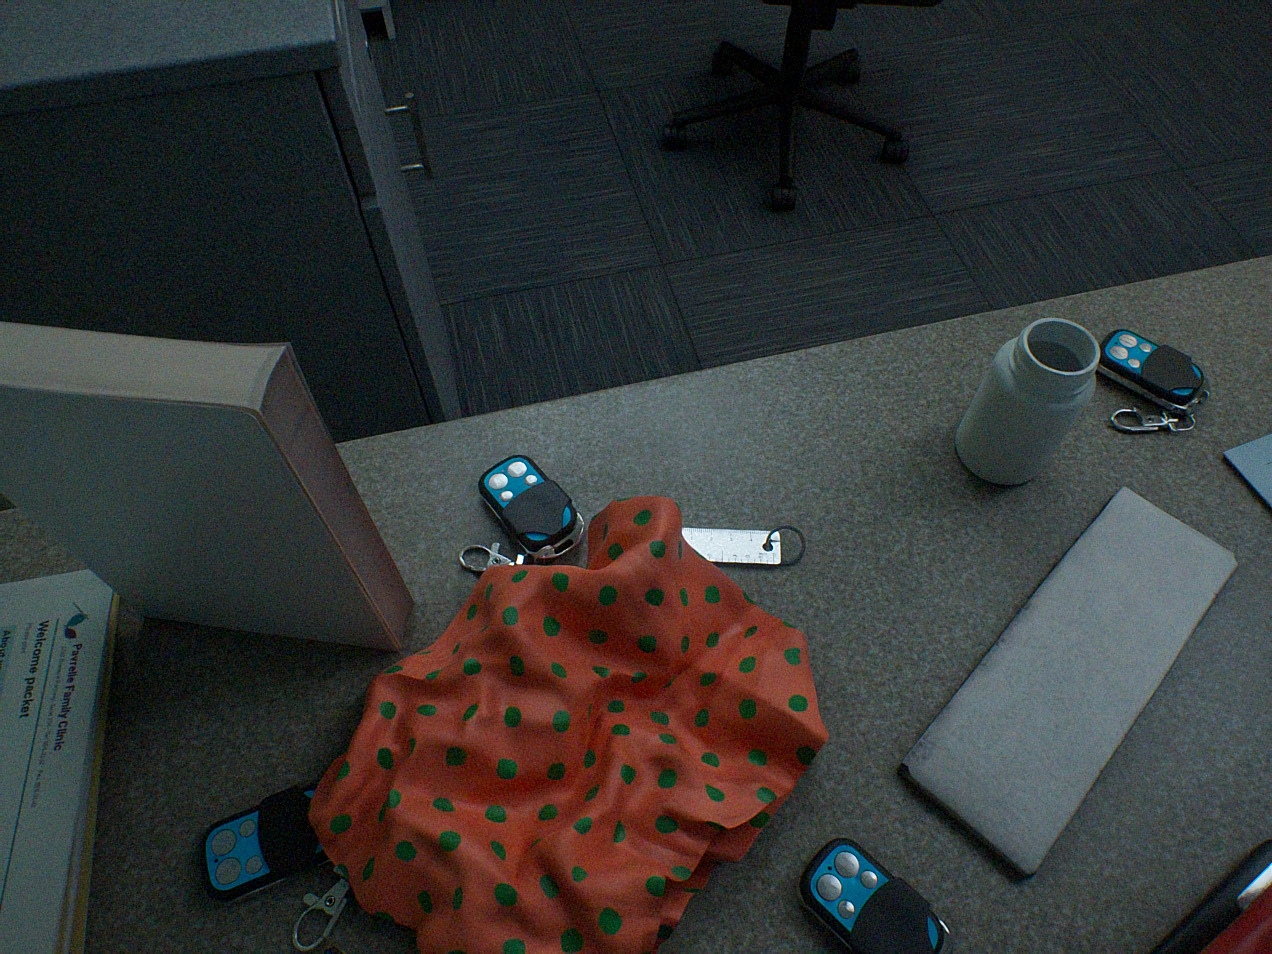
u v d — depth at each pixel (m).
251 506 0.314
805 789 0.387
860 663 0.418
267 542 0.337
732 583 0.426
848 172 1.984
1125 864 0.371
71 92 0.673
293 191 0.795
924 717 0.404
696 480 0.473
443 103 2.117
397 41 2.254
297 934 0.355
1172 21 2.305
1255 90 2.147
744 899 0.364
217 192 0.777
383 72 2.183
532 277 1.809
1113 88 2.151
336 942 0.355
